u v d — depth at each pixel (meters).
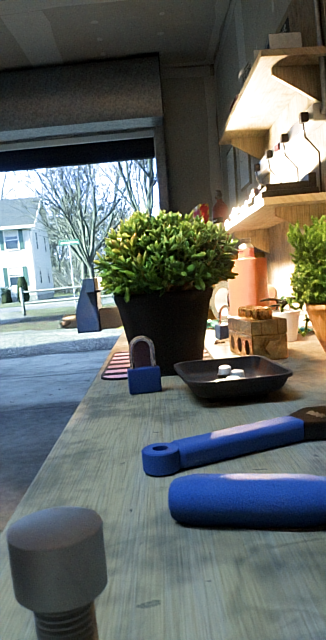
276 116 2.215
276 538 0.284
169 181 4.250
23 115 3.816
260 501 0.291
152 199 22.209
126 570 0.265
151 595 0.242
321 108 1.629
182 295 0.729
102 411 0.593
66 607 0.159
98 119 3.858
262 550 0.273
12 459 3.372
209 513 0.297
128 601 0.239
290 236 0.823
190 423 0.515
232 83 3.369
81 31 3.377
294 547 0.273
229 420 0.514
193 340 0.761
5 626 0.227
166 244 0.700
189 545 0.284
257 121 2.270
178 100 4.169
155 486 0.368
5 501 2.713
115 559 0.277
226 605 0.230
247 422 0.502
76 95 3.793
